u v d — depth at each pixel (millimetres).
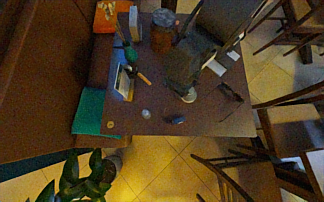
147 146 1211
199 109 556
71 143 759
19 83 478
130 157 1182
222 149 1214
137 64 613
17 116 473
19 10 521
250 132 532
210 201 1096
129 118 540
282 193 1121
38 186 1107
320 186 481
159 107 556
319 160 506
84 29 885
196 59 188
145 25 678
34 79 535
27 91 508
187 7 1703
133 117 542
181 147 1213
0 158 421
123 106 554
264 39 1578
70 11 747
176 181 1133
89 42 950
